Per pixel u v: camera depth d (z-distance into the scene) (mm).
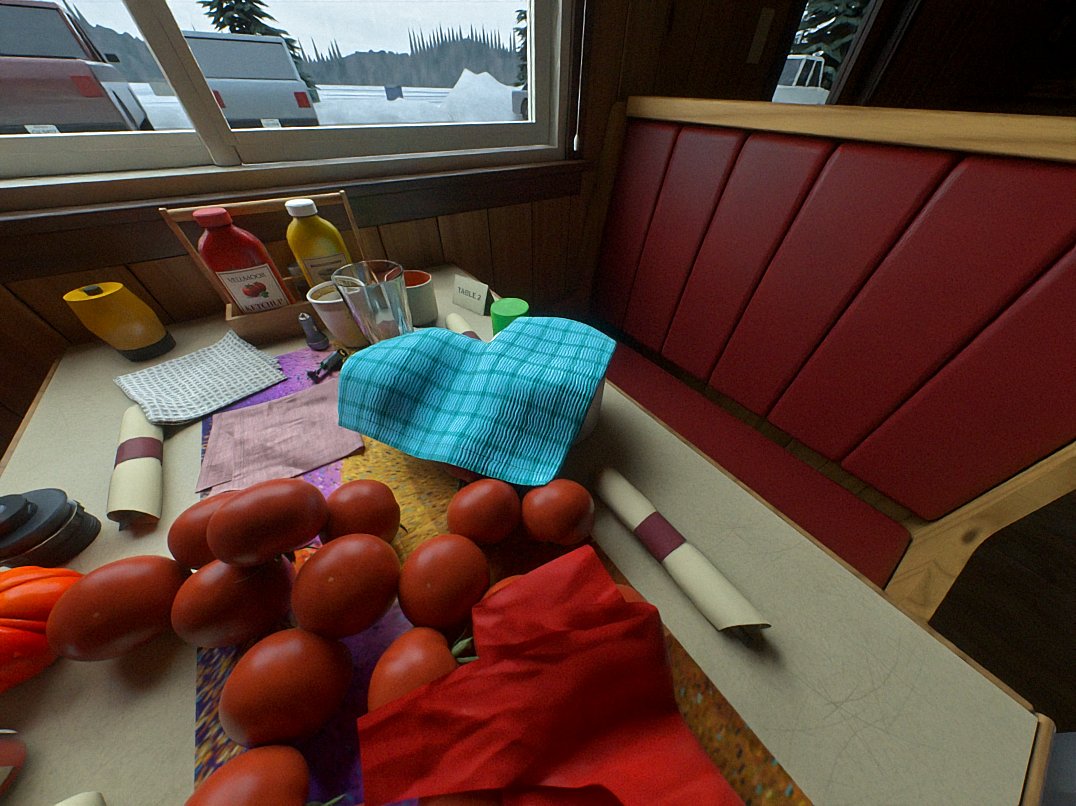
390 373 371
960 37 1796
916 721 252
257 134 595
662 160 867
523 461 343
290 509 249
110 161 546
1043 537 1167
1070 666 903
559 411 352
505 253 980
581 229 1087
